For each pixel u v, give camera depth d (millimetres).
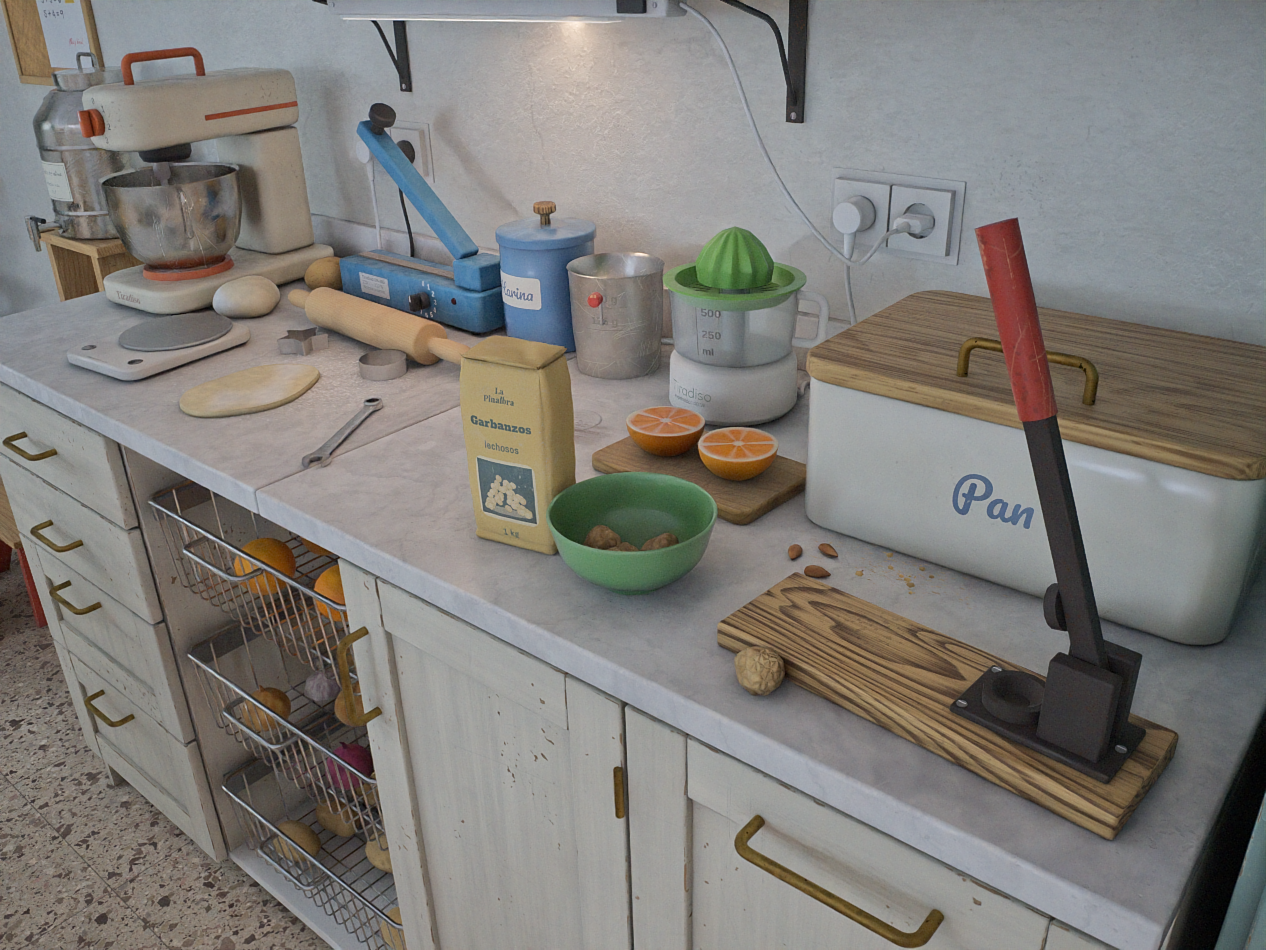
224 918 1701
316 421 1216
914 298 1042
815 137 1212
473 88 1535
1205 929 896
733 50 1240
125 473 1382
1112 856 606
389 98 1661
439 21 1531
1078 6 987
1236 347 896
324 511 1017
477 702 993
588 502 920
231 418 1232
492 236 1620
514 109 1498
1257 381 826
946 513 869
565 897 1017
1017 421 797
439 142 1622
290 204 1736
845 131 1186
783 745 702
